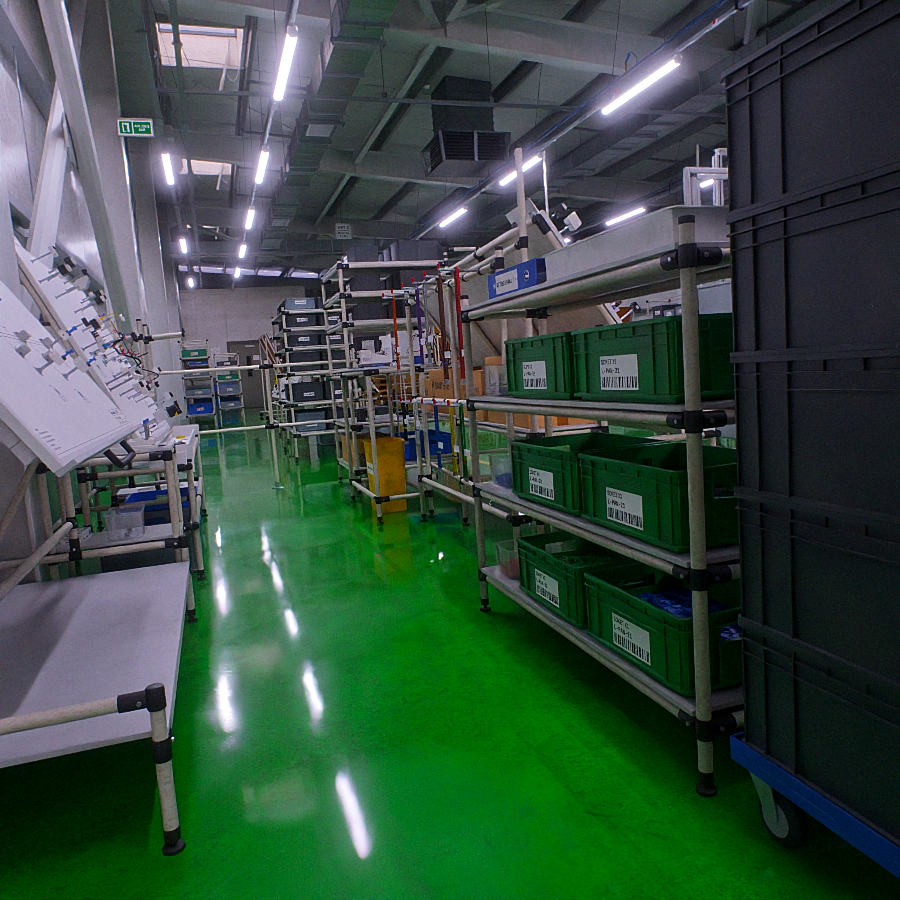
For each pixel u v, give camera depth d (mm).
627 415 1532
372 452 4114
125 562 3258
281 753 1683
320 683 2053
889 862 996
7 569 2684
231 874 1281
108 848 1379
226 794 1532
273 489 5788
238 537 4079
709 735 1393
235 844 1363
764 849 1246
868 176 930
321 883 1241
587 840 1302
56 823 1472
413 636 2364
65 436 1485
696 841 1279
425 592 2822
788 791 1170
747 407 1194
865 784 1042
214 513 4898
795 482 1111
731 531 1468
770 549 1177
